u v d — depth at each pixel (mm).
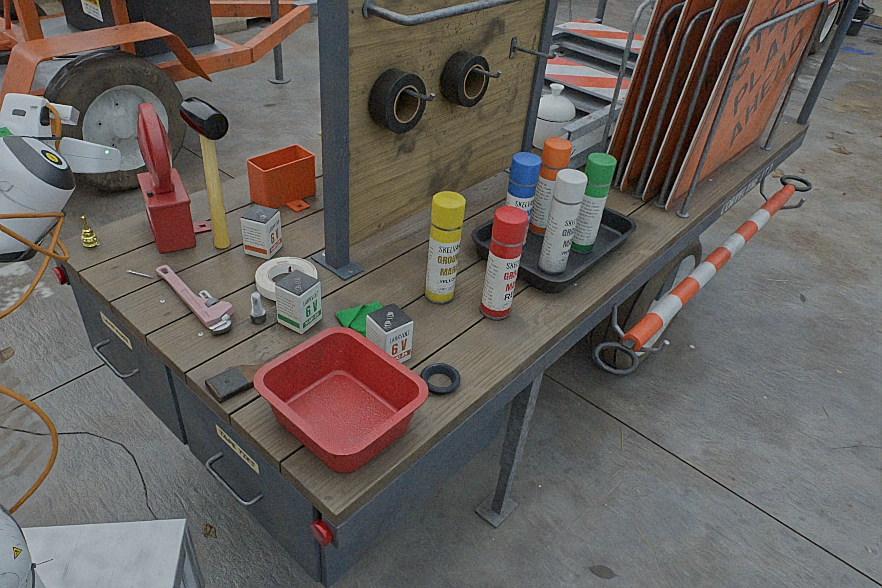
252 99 3896
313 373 1196
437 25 1383
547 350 1392
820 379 2314
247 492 1257
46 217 927
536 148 2106
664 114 1746
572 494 1848
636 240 1705
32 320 2238
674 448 2011
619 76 1780
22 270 2447
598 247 1655
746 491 1902
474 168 1753
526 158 1462
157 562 1110
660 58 1794
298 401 1169
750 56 1671
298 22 3875
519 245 1292
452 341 1337
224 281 1434
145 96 2823
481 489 1838
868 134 4241
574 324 1444
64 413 1933
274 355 1247
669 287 2136
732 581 1673
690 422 2102
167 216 1449
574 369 2257
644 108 1898
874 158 3934
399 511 1297
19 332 2187
